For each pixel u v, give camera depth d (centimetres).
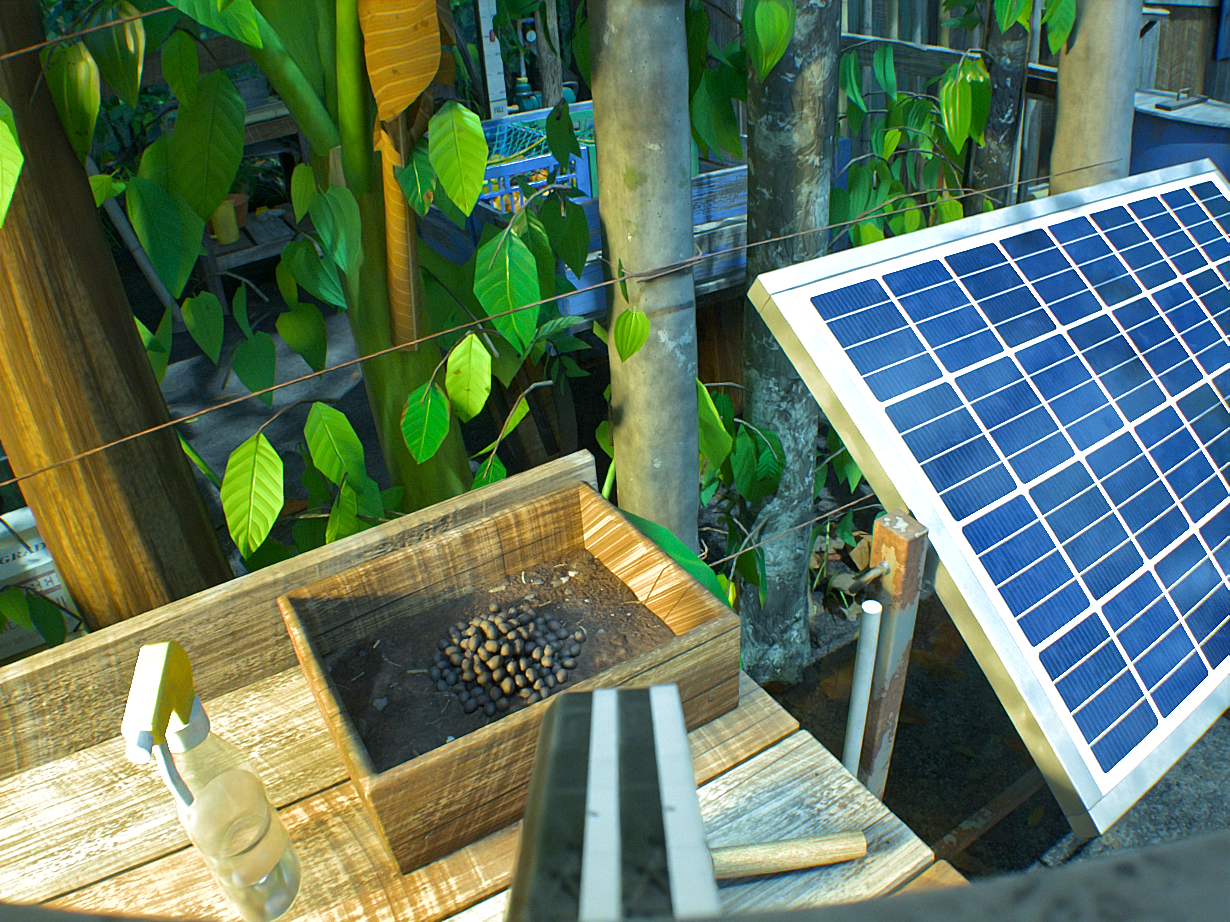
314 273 108.4
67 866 61.4
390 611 79.3
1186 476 91.1
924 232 97.0
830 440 176.5
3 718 67.0
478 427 276.4
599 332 128.2
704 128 121.8
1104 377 94.5
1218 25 364.8
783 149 119.3
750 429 141.7
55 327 76.4
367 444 272.6
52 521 85.5
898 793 153.3
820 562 207.1
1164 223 113.4
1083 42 138.6
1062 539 82.4
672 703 9.9
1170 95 294.9
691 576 72.6
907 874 58.7
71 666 68.9
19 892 58.9
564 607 79.5
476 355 110.6
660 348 114.7
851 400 83.1
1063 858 137.1
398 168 96.3
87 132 73.9
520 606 80.1
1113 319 99.8
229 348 346.7
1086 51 138.8
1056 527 82.9
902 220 155.0
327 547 79.2
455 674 71.8
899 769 158.0
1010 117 147.2
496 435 271.4
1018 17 131.0
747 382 143.9
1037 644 76.3
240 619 76.0
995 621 76.0
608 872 6.5
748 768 68.0
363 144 97.2
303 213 125.7
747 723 71.9
